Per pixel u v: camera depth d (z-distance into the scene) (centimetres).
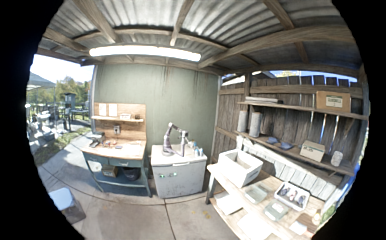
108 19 29.8
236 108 150.6
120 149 98.9
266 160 89.9
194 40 77.9
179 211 87.4
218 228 57.7
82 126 264.5
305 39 21.3
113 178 89.1
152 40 83.3
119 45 57.4
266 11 26.4
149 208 80.5
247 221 43.7
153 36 75.7
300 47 35.7
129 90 131.0
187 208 95.1
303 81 54.5
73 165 65.7
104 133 114.2
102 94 110.7
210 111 191.4
